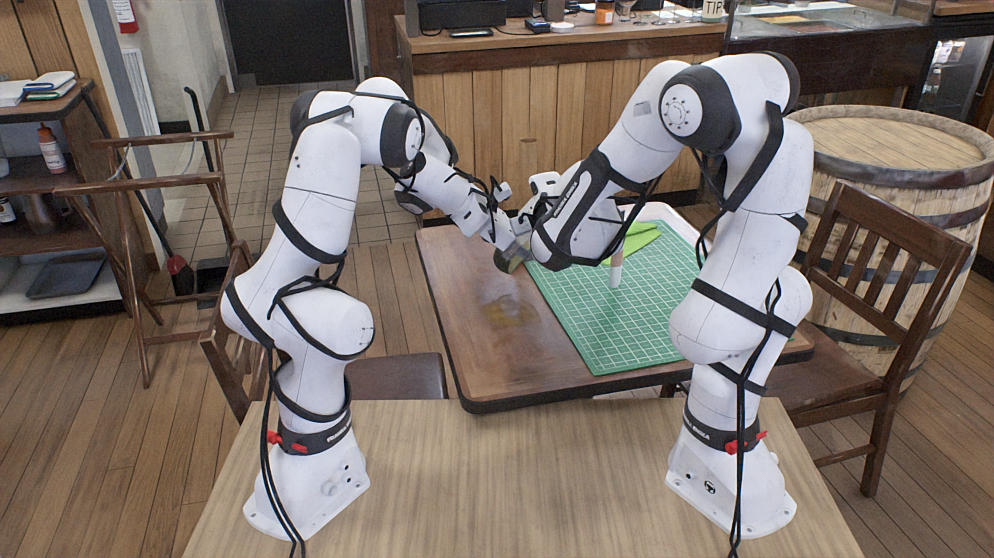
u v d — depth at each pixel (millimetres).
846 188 1929
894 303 1801
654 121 1028
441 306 1594
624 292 1626
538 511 1163
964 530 1949
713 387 1098
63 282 2945
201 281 3101
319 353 1017
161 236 2953
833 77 3535
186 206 3867
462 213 1461
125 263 2492
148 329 2845
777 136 885
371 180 4149
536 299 1613
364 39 5798
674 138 947
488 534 1125
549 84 3249
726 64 912
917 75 3642
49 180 2641
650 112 1025
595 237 1237
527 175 1742
